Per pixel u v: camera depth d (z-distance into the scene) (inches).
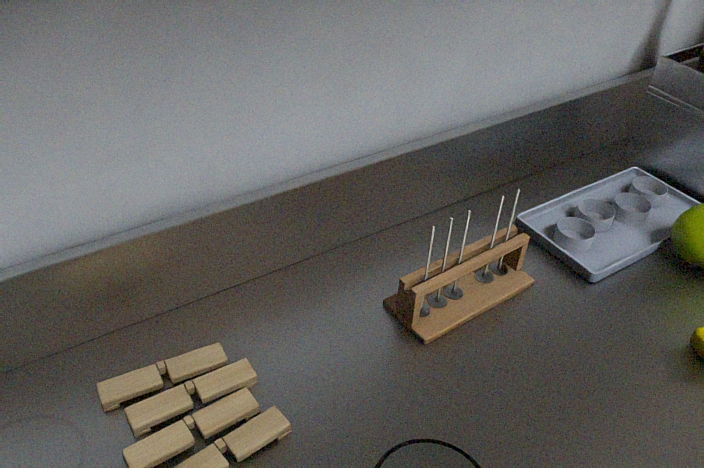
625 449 19.13
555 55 27.88
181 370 20.17
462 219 27.69
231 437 18.38
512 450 18.95
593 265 25.40
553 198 29.19
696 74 27.28
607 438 19.40
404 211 26.93
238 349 21.55
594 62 29.71
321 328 22.43
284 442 18.86
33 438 18.64
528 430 19.51
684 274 25.44
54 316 20.24
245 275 23.87
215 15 18.48
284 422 18.84
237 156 21.61
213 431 18.61
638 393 20.77
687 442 19.40
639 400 20.55
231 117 20.64
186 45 18.49
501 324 22.92
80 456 18.25
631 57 31.13
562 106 28.99
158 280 21.74
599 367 21.55
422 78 24.30
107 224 20.30
